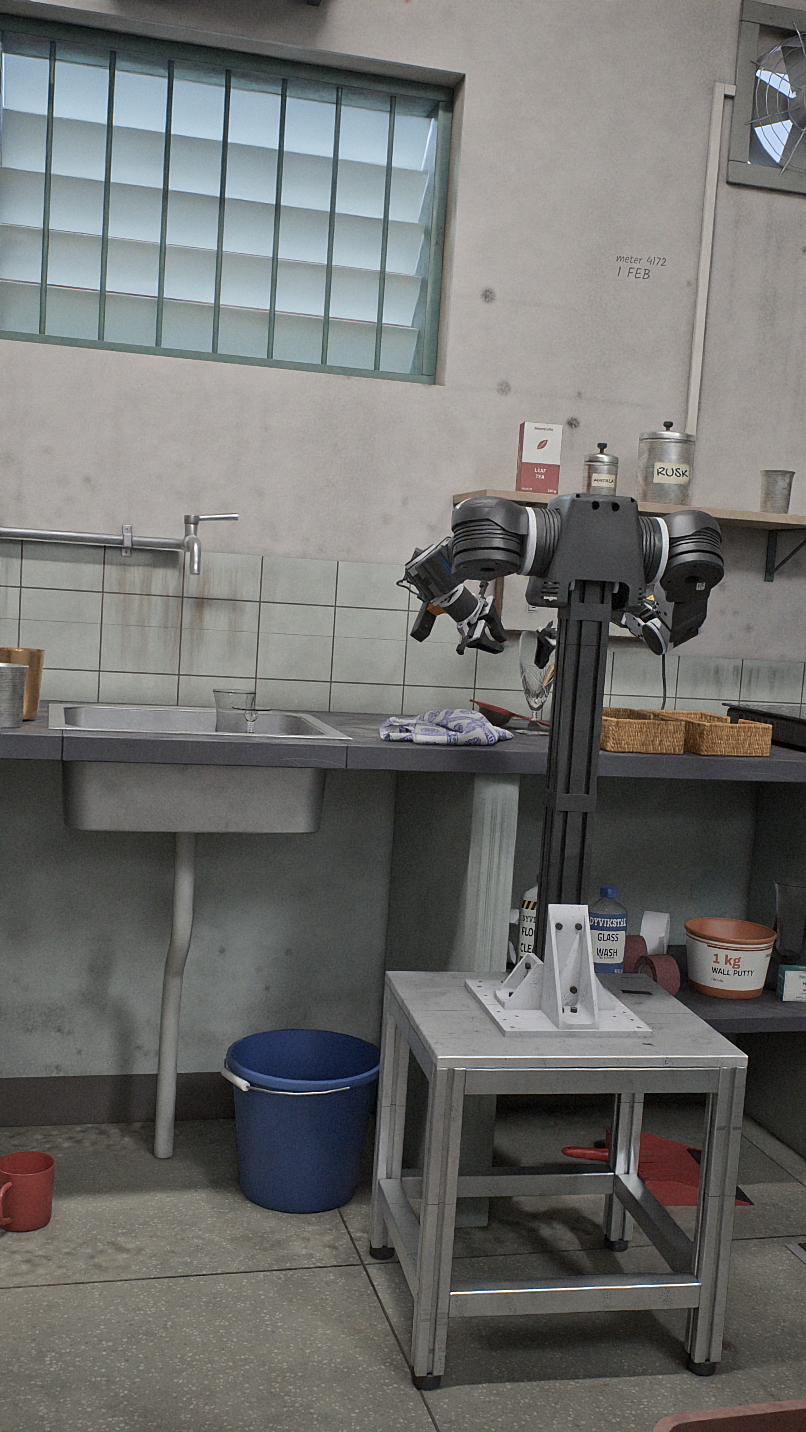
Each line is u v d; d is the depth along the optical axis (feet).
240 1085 7.673
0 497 8.292
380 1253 7.296
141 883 8.764
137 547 8.491
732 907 9.861
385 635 8.951
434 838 8.178
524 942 8.148
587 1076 6.122
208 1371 6.174
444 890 7.936
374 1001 9.250
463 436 8.978
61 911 8.656
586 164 8.987
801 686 9.763
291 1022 9.119
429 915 8.219
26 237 8.573
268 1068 8.377
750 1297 7.158
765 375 9.473
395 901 9.013
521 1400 6.106
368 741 7.325
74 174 8.765
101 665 8.513
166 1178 8.125
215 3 8.294
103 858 8.686
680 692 9.529
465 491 9.022
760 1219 8.089
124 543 8.365
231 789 7.287
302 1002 9.123
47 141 8.431
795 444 9.587
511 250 8.923
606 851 9.562
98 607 8.470
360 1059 8.320
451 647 9.074
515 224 8.911
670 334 9.264
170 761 6.893
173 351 8.708
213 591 8.638
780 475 8.901
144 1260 7.136
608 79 8.962
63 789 7.207
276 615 8.756
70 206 8.692
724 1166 6.316
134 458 8.465
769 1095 9.492
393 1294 6.954
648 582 6.570
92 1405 5.867
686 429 9.336
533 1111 9.566
